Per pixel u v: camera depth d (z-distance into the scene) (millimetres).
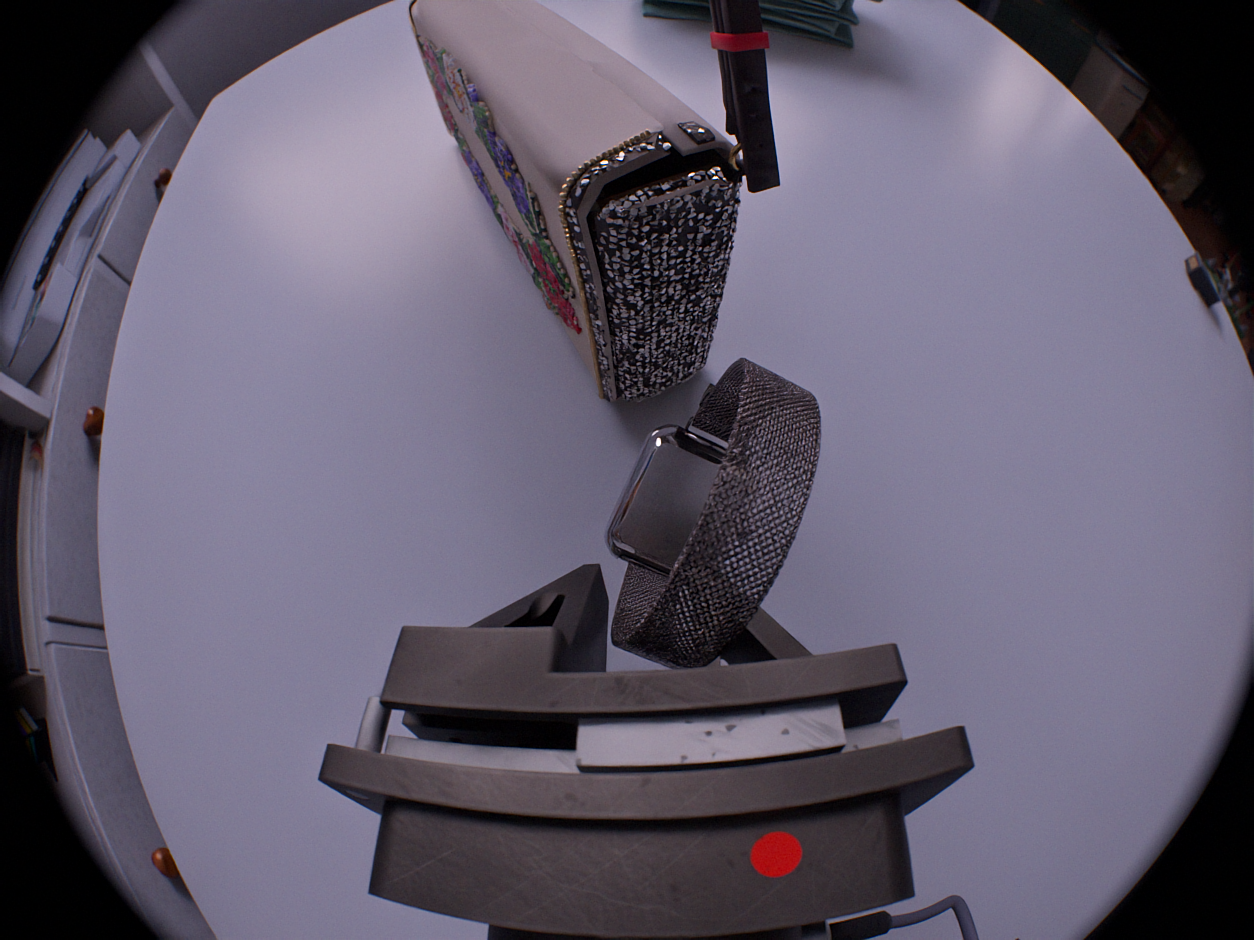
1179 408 227
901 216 263
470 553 216
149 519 224
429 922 166
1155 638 184
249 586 213
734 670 74
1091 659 188
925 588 205
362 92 326
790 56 319
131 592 211
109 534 221
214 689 197
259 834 174
